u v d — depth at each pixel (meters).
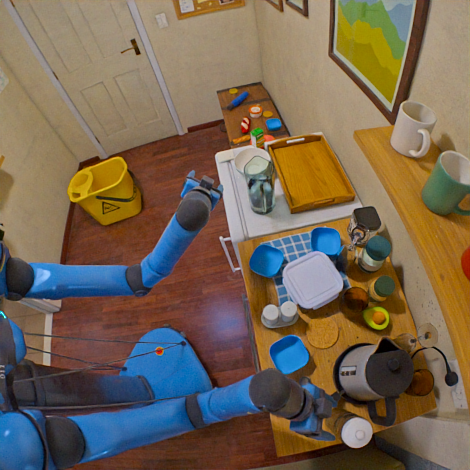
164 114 2.400
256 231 0.992
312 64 1.062
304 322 0.792
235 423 1.392
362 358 0.557
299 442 0.631
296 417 0.431
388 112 0.626
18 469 0.258
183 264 1.940
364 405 0.642
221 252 1.930
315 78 1.089
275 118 1.764
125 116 2.334
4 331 0.432
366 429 0.446
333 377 0.690
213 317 1.722
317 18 0.829
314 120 1.288
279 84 1.735
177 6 1.540
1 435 0.276
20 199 1.726
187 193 0.647
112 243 2.148
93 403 0.819
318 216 0.974
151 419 0.528
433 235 0.403
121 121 2.381
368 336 0.732
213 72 2.095
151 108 2.322
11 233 1.589
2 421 0.298
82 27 1.520
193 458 1.324
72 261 2.145
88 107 2.156
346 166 1.064
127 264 2.026
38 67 1.682
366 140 0.528
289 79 1.474
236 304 1.736
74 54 1.696
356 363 0.575
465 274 0.354
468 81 0.332
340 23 0.684
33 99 1.917
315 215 0.978
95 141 2.488
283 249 0.916
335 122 1.042
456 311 0.338
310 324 0.780
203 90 2.240
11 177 1.647
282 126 1.780
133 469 1.323
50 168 2.153
